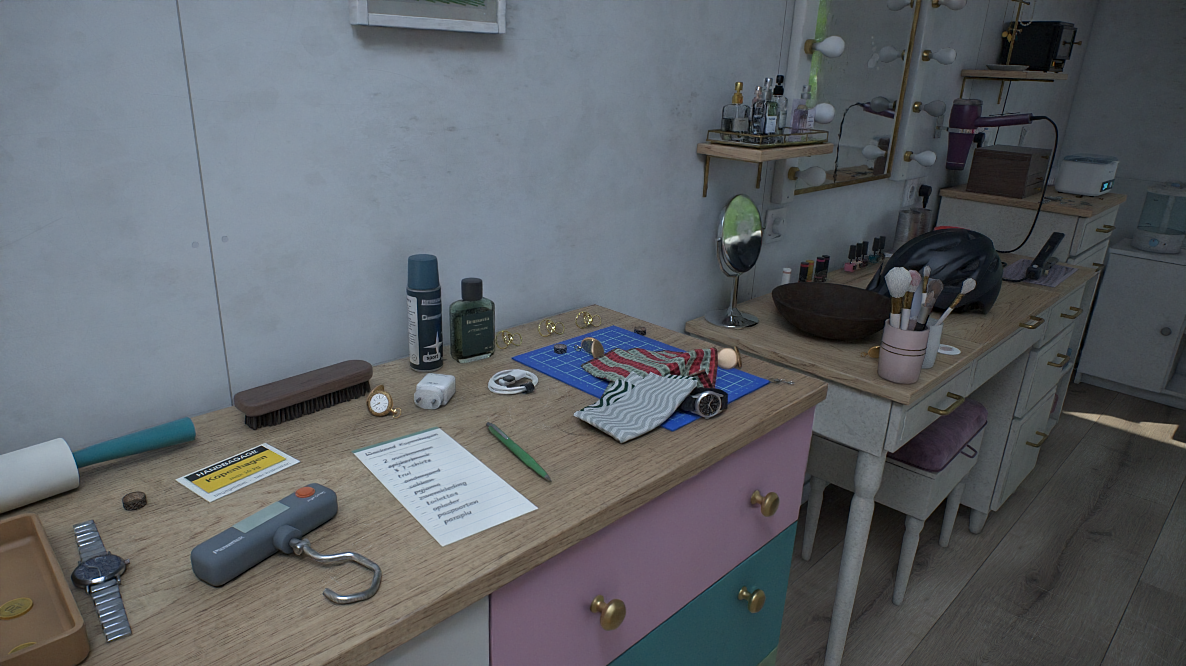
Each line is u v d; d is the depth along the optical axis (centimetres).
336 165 95.2
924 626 183.3
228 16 81.8
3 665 49.5
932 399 140.6
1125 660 175.2
